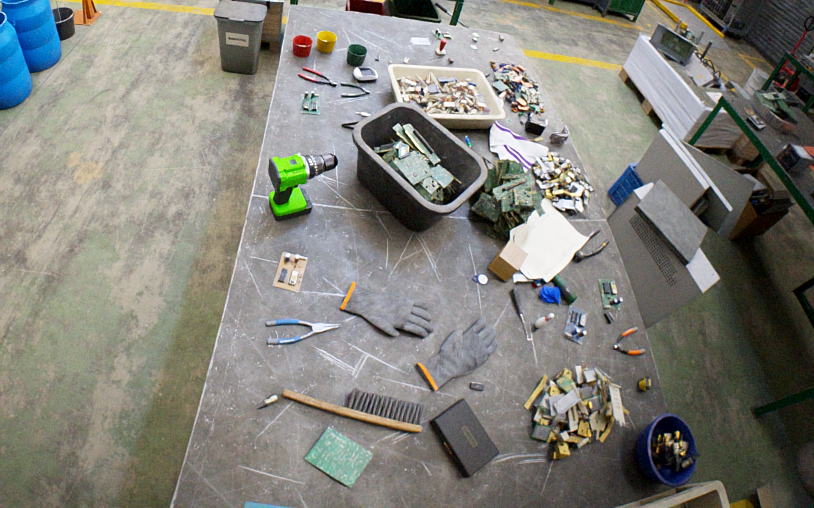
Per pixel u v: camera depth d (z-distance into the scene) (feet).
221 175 7.298
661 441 1.068
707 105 5.823
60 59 10.264
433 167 3.313
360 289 2.779
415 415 1.861
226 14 8.829
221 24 9.013
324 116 4.484
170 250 6.010
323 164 3.157
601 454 1.267
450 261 2.920
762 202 3.805
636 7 12.097
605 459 1.225
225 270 5.733
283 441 1.877
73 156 7.582
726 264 3.876
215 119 8.511
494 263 2.740
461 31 5.996
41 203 6.614
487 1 13.215
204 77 9.671
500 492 1.314
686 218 3.032
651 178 4.961
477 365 2.090
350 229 3.288
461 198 2.830
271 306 2.738
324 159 3.179
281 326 2.598
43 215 6.407
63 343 4.587
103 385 4.146
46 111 8.622
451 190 3.411
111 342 4.686
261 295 2.818
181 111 8.708
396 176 3.069
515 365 2.054
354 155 3.999
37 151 7.637
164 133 8.167
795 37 8.135
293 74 5.114
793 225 3.724
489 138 4.078
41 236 6.054
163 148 7.832
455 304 2.588
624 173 5.701
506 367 2.061
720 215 3.451
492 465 1.487
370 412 1.974
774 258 3.418
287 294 2.818
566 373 1.815
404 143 3.547
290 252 3.132
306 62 5.321
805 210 2.134
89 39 11.046
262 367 2.335
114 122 8.401
